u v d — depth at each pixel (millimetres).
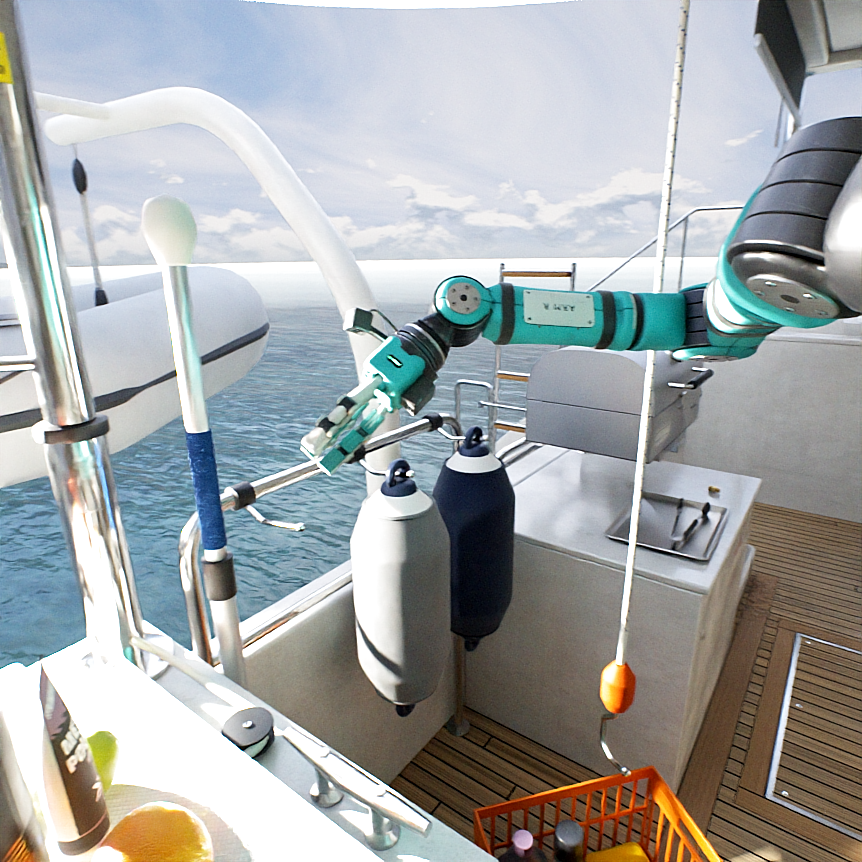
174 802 470
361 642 1061
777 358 2852
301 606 1013
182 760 510
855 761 1486
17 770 317
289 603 1139
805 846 1272
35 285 539
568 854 1086
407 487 998
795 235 329
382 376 610
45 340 554
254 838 440
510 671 1554
